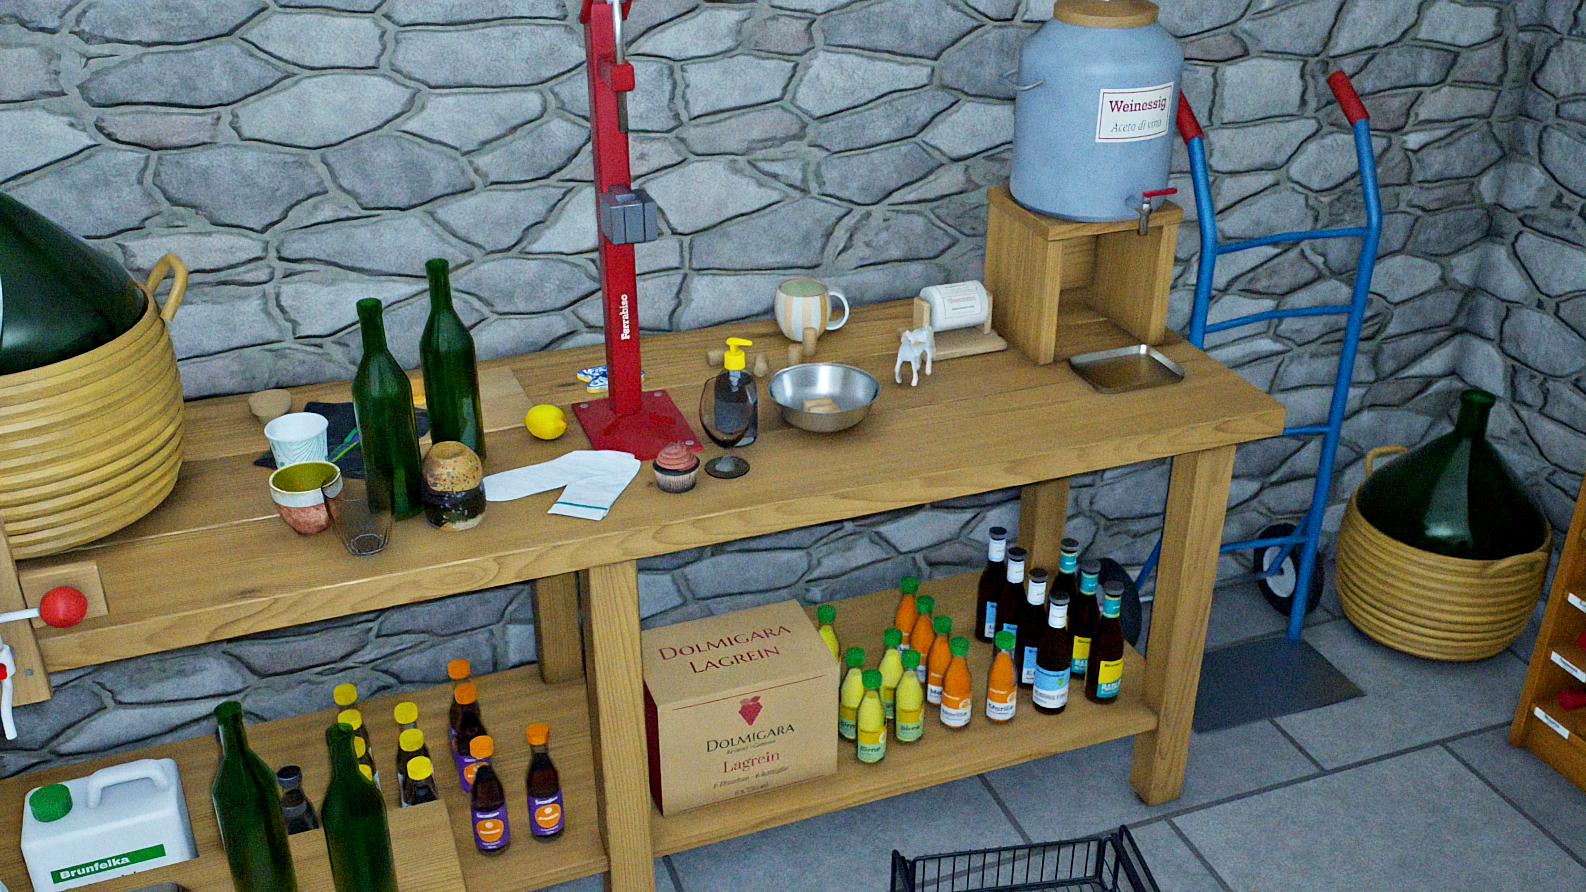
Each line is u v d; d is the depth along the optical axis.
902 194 2.572
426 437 2.174
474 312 2.390
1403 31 2.798
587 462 2.092
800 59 2.395
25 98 2.029
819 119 2.454
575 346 2.480
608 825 2.226
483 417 2.232
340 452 2.123
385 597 1.871
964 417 2.247
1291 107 2.784
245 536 1.937
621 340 2.172
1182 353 2.456
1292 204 2.888
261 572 1.862
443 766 2.446
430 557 1.894
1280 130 2.799
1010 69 2.304
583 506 1.999
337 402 2.274
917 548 2.941
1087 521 3.071
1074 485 3.014
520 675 2.663
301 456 1.960
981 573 2.964
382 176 2.242
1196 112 2.714
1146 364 2.410
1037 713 2.573
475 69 2.220
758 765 2.359
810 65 2.406
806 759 2.391
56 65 2.024
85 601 1.694
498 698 2.604
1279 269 2.950
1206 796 2.683
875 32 2.421
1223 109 2.732
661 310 2.507
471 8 2.180
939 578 2.996
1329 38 2.745
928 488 2.103
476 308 2.388
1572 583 2.641
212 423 2.220
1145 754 2.632
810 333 2.419
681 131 2.378
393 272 2.314
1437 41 2.836
